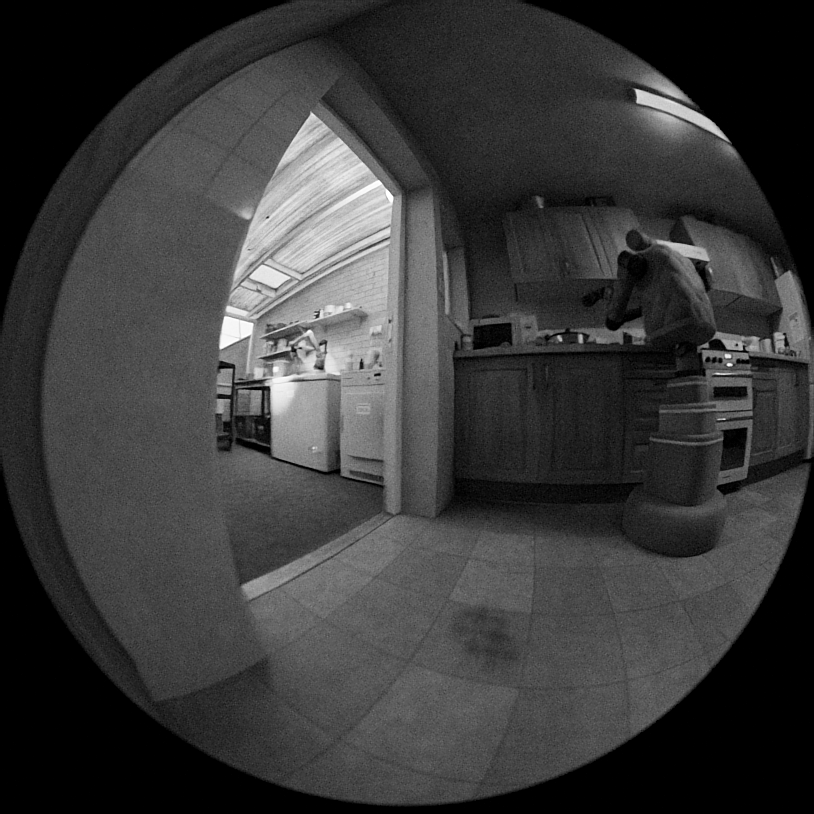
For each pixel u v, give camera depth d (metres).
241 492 1.234
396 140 0.876
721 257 0.539
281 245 2.090
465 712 0.164
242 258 2.202
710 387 0.623
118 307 0.147
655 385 0.855
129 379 0.175
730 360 0.520
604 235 1.149
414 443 1.208
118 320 0.151
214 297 0.284
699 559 0.269
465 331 1.873
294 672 0.239
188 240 0.222
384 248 2.446
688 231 0.711
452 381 1.387
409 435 1.224
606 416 1.002
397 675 0.274
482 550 0.802
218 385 3.097
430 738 0.107
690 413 0.497
